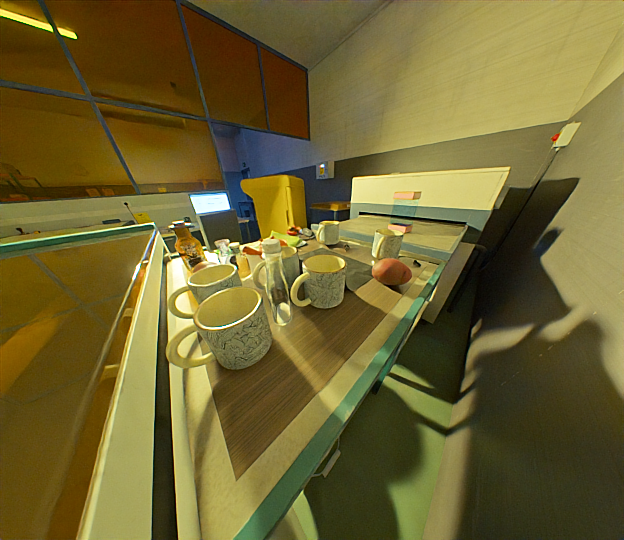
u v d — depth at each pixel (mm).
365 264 481
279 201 1953
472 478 433
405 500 557
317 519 532
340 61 2289
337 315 294
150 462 97
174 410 174
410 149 2084
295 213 2100
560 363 360
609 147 544
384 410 815
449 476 533
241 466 130
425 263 472
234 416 163
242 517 108
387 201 1163
